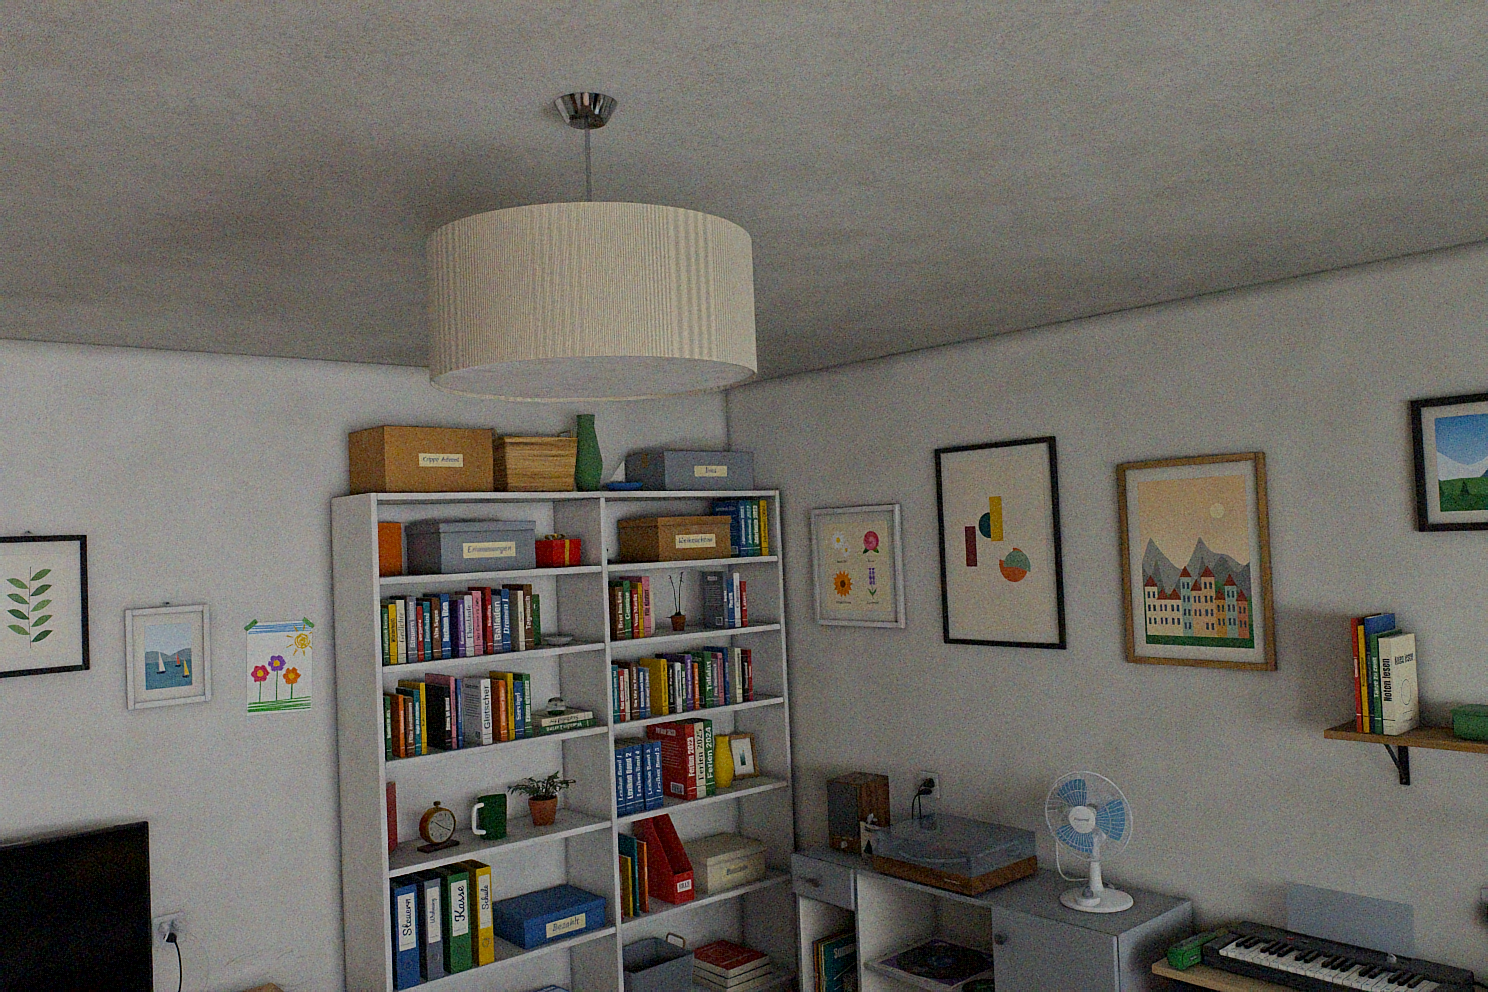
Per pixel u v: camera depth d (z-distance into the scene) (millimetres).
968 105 1809
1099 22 1525
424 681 4079
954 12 1479
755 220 2419
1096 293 3336
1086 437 3728
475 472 3944
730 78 1664
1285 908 3251
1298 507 3219
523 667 4339
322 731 3853
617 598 4286
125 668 3475
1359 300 3091
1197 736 3448
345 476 3954
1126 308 3590
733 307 1608
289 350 3707
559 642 4181
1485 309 2865
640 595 4354
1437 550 2952
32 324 3134
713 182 2148
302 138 1828
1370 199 2443
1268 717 3286
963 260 2858
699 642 4893
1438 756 2952
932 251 2752
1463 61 1702
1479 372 2876
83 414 3439
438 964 3725
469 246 1534
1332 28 1570
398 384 4098
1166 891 3526
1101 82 1735
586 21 1462
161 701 3520
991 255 2817
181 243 2401
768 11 1455
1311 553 3193
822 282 3042
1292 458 3230
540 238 1493
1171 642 3500
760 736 4869
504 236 1505
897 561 4312
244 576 3717
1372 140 2053
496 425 4344
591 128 1757
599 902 4156
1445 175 2286
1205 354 3421
